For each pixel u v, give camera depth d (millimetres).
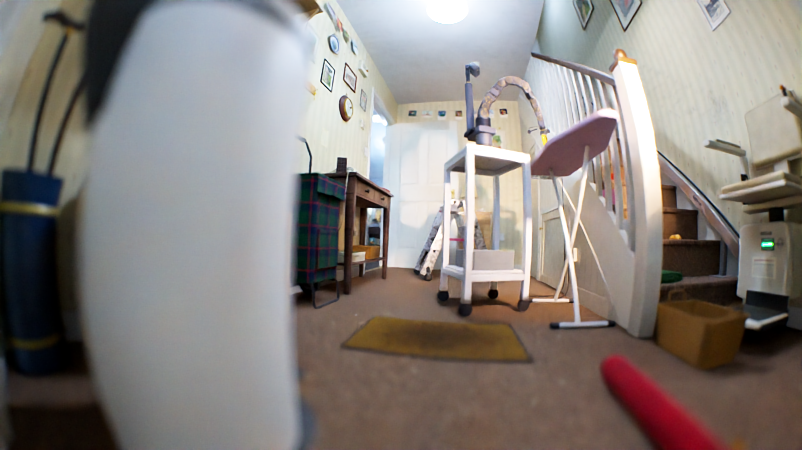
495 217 1663
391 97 3543
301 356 722
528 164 1333
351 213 1694
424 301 1586
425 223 3494
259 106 271
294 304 1324
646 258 742
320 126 1846
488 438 383
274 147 304
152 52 177
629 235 912
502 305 1472
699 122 921
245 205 266
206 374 213
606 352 673
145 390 168
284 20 280
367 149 2745
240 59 239
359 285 2055
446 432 412
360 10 1947
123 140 172
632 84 766
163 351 186
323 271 1370
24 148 216
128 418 154
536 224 2689
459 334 982
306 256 1261
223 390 225
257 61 258
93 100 153
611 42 1803
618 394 397
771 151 346
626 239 954
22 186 179
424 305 1483
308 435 369
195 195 217
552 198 2098
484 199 3469
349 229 1694
